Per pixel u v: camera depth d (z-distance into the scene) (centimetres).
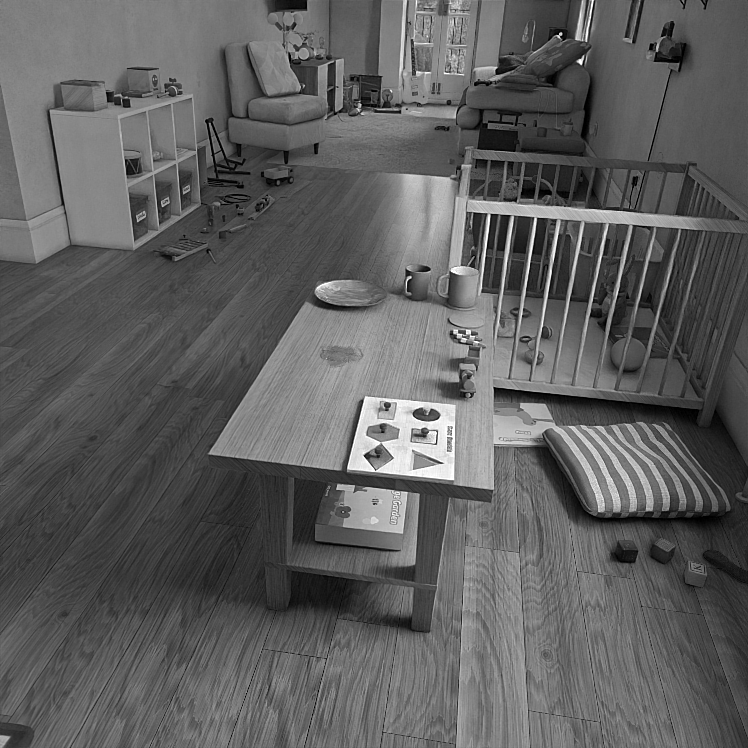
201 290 325.0
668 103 364.9
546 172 508.3
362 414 143.7
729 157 268.9
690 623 160.2
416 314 194.1
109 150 347.2
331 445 135.0
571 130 541.9
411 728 133.7
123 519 182.3
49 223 352.9
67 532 177.1
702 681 146.5
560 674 146.1
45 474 197.6
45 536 175.5
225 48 557.9
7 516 181.4
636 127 432.0
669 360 229.0
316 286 209.5
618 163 285.5
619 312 287.4
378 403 148.0
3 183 331.5
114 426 220.7
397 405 147.6
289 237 403.3
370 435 136.9
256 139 576.1
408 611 159.1
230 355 267.8
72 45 360.8
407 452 132.3
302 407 147.1
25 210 336.6
